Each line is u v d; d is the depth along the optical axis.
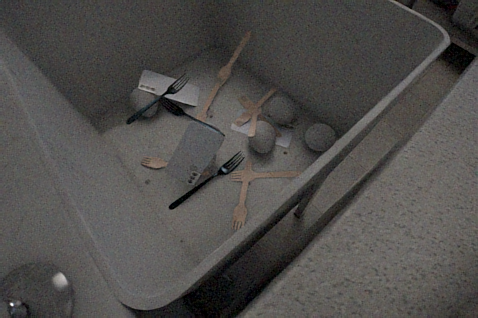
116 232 0.232
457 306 0.119
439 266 0.128
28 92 0.288
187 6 0.595
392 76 0.400
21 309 0.139
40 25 0.417
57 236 0.180
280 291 0.124
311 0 0.430
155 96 0.601
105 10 0.477
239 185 0.532
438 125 0.174
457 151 0.163
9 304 0.135
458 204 0.145
